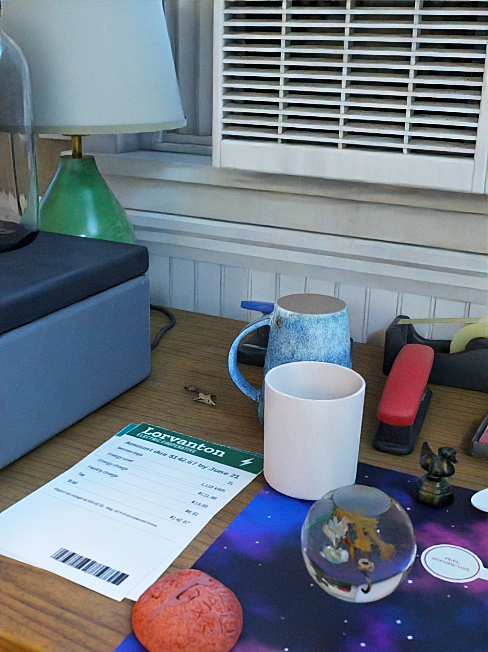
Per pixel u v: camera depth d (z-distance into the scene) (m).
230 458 0.681
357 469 0.668
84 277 0.698
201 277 1.073
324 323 0.687
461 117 0.753
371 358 0.915
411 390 0.709
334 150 0.804
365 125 0.793
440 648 0.466
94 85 0.791
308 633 0.477
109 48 0.794
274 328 0.709
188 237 1.052
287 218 0.982
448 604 0.504
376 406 0.791
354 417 0.603
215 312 1.080
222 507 0.608
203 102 1.076
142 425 0.736
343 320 0.699
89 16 0.781
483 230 0.879
